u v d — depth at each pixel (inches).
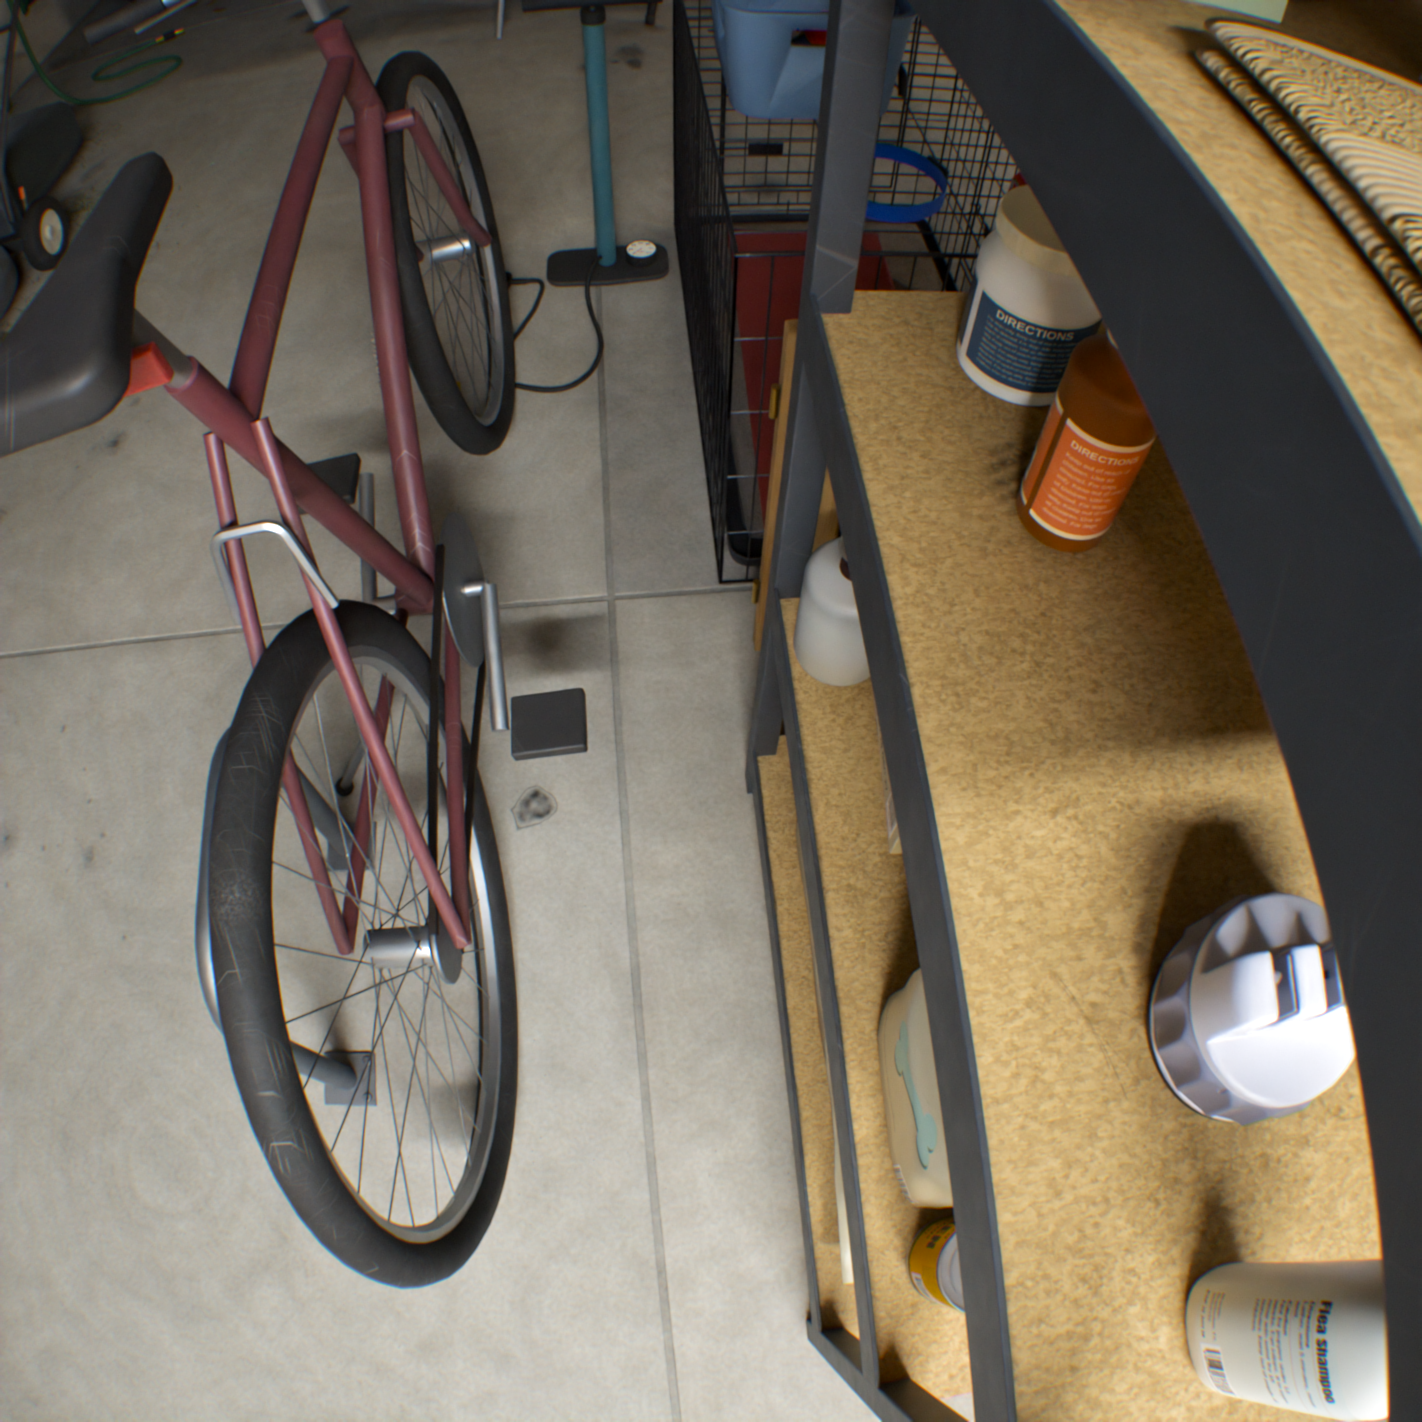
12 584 60.51
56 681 56.74
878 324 25.66
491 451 59.44
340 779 53.70
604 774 54.48
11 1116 43.15
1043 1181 15.61
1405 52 12.21
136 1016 46.83
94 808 52.63
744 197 80.05
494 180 81.64
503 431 61.51
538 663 57.72
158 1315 38.73
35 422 17.58
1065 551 21.97
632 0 54.20
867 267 72.15
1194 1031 15.06
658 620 59.17
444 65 94.50
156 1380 36.77
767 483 61.08
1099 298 9.39
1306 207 8.42
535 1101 45.99
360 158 41.51
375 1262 26.58
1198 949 15.85
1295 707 6.83
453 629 43.32
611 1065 46.98
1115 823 18.95
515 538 61.96
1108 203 8.76
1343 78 8.63
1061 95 9.19
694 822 53.23
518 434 66.17
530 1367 39.28
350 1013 47.76
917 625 21.09
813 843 32.43
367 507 46.94
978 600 21.42
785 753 50.00
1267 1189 15.18
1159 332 8.29
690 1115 45.83
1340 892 6.22
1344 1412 8.88
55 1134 43.01
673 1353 40.00
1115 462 19.18
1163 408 8.47
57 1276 38.90
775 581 36.88
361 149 41.34
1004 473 23.20
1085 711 20.15
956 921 18.03
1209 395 7.61
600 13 54.76
